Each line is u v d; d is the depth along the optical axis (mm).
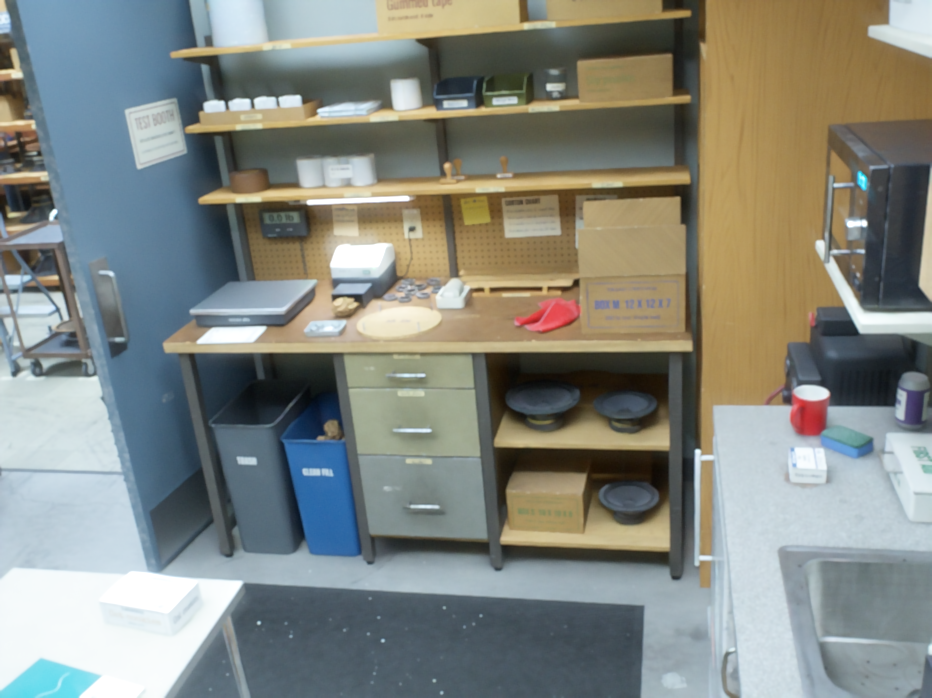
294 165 3585
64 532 3791
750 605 1597
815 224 2576
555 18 2915
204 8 3422
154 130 3315
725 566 1850
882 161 1583
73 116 2932
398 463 3181
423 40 3134
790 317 2690
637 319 2852
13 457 4492
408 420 3108
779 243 2616
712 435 2881
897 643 1718
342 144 3514
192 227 3560
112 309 3139
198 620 1958
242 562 3476
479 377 3002
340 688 2793
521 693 2709
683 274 2774
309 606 3186
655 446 3001
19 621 2007
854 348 2317
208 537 3661
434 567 3341
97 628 1961
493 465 3117
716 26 2434
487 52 3276
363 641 2988
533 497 3201
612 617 2994
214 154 3681
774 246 2622
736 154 2547
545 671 2786
